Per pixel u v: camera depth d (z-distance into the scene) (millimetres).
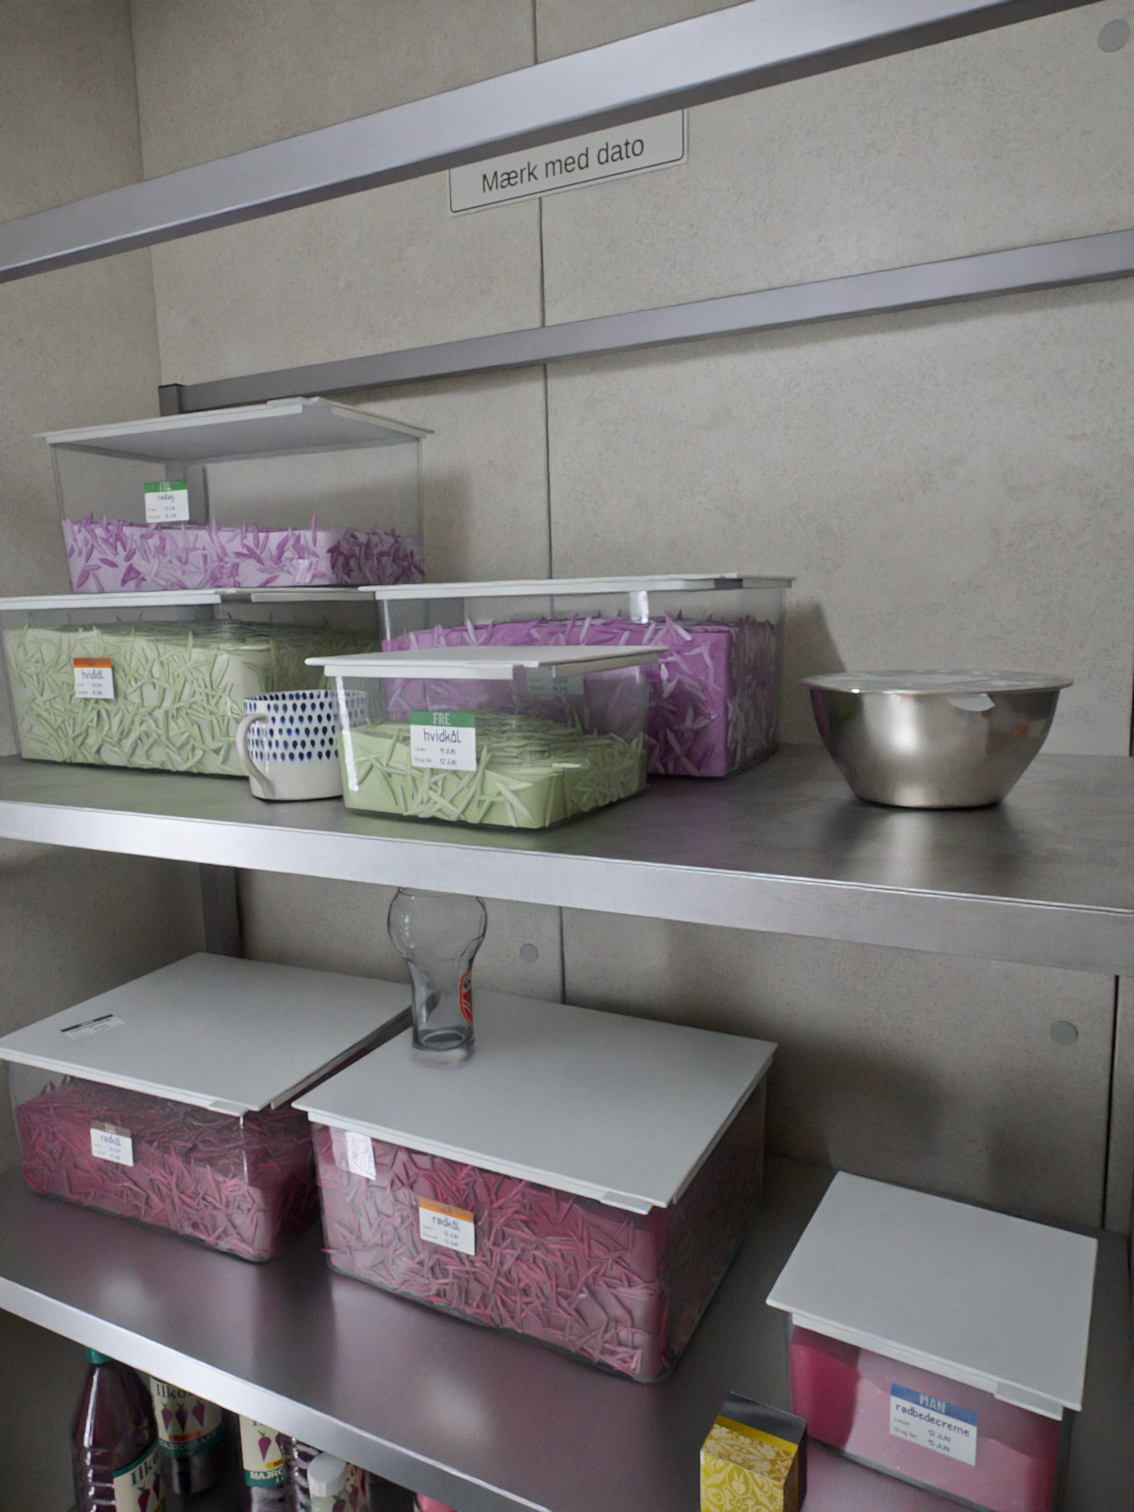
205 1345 769
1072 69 775
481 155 526
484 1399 709
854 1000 960
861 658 910
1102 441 802
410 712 622
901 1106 955
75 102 1117
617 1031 946
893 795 635
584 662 606
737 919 507
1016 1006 895
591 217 961
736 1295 808
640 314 917
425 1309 801
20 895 1098
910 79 824
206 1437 1115
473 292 1028
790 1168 985
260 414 844
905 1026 942
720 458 940
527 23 961
